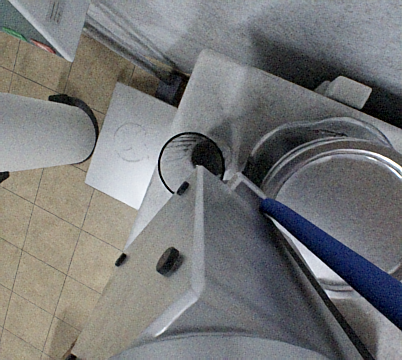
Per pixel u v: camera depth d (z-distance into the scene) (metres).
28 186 1.417
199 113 0.323
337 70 0.367
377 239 0.164
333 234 0.169
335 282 0.174
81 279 1.459
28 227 1.467
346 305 0.330
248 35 0.385
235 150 0.322
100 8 0.615
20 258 1.521
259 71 0.304
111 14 0.627
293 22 0.290
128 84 1.204
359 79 0.364
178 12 0.417
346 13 0.232
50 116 0.996
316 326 0.055
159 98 1.117
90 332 0.068
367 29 0.241
